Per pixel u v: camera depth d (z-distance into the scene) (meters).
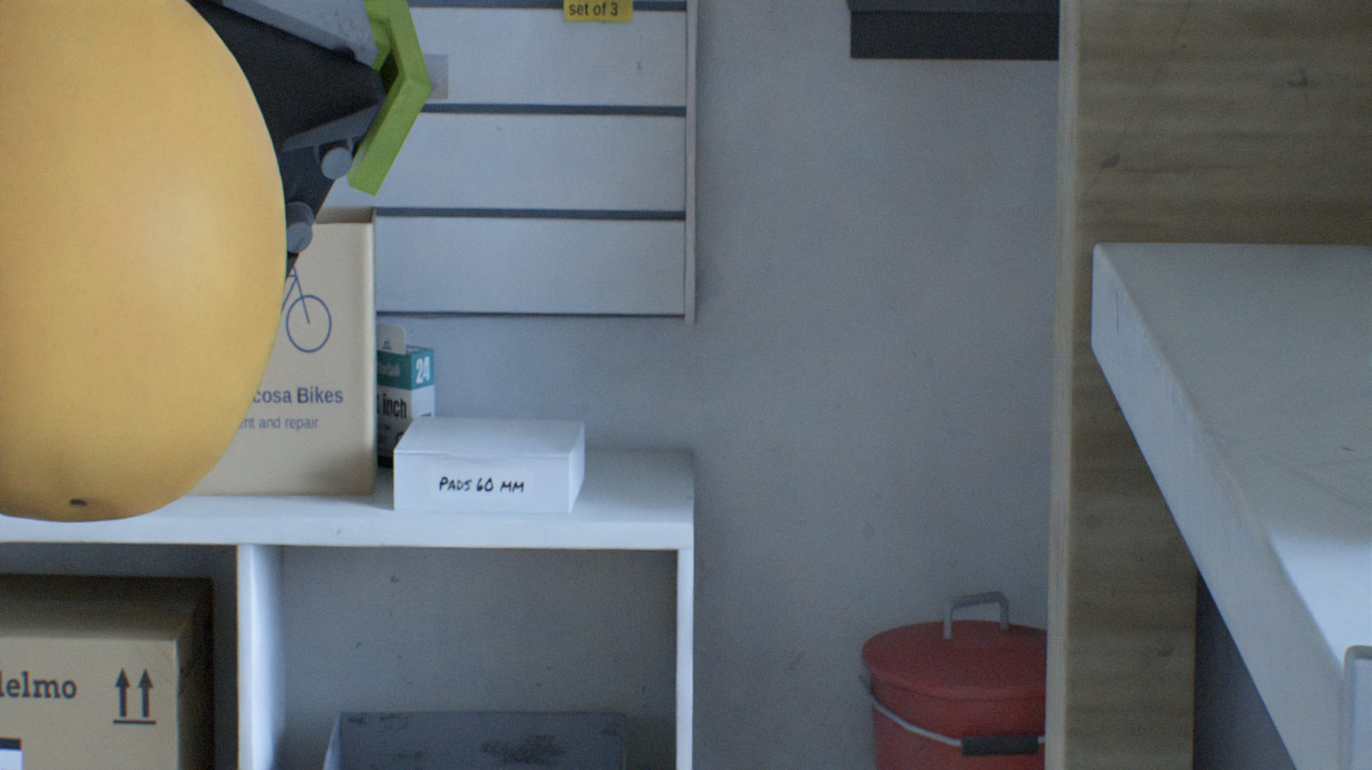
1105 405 0.764
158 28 0.556
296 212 0.654
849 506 4.631
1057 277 0.792
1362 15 0.753
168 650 4.328
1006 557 4.639
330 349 4.345
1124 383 0.701
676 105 4.536
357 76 0.647
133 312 0.542
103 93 0.543
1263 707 0.677
